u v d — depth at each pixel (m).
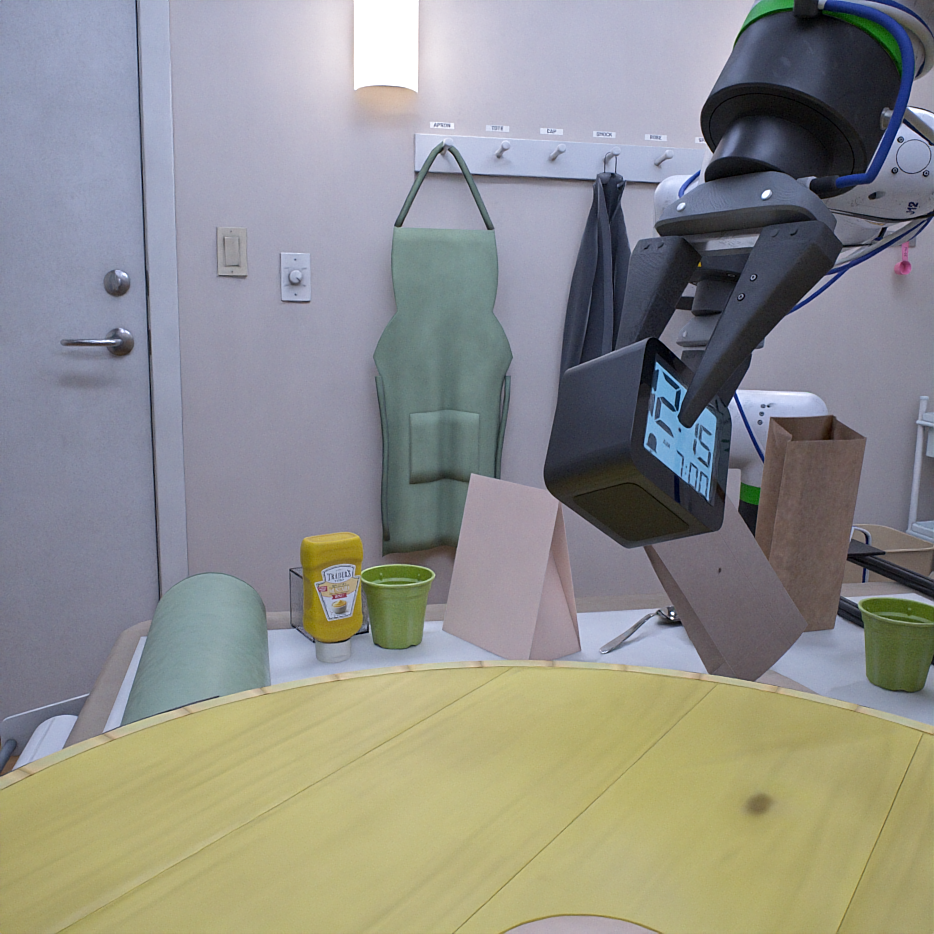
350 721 0.422
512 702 0.445
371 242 2.267
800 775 0.377
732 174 0.515
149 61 2.086
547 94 2.291
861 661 1.093
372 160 2.235
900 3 0.490
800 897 0.298
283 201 2.210
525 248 2.345
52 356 2.167
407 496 2.329
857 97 0.484
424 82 2.228
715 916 0.288
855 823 0.342
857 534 2.612
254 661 0.934
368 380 2.323
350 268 2.268
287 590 2.372
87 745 0.394
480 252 2.267
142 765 0.378
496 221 2.319
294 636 1.150
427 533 2.342
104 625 2.297
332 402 2.314
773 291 0.459
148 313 2.192
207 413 2.258
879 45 0.488
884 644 0.999
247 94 2.153
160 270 2.167
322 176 2.218
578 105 2.311
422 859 0.316
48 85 2.068
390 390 2.292
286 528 2.345
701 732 0.416
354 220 2.250
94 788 0.359
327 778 0.370
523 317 2.374
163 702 0.789
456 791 0.362
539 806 0.352
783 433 1.155
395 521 2.352
